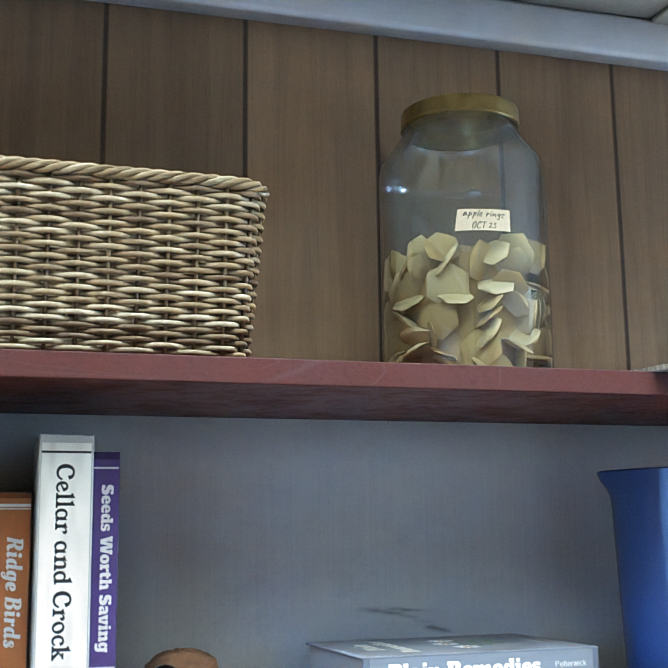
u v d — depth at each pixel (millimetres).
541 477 1141
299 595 1049
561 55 1240
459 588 1095
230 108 1124
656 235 1242
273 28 1153
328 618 1053
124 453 1026
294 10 1137
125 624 1000
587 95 1248
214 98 1121
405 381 867
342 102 1161
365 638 1060
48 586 809
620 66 1268
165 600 1014
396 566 1081
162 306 864
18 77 1068
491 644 961
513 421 1124
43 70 1076
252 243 895
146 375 810
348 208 1142
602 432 1170
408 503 1096
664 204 1252
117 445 1025
